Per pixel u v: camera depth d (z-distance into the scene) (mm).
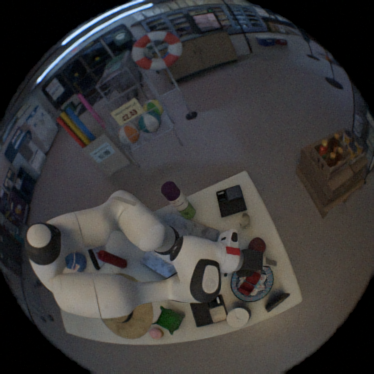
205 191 981
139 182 2296
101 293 305
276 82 2404
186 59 2990
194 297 410
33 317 1832
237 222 838
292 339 883
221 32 2514
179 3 3178
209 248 479
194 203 970
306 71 2367
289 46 3272
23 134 3552
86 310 277
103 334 744
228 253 497
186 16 2275
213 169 1985
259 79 2578
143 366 1120
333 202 1199
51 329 1589
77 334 771
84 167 3081
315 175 1205
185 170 2116
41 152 4473
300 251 1272
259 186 1697
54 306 1828
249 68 2884
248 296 641
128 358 1206
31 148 3941
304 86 2160
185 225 910
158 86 3656
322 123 1732
